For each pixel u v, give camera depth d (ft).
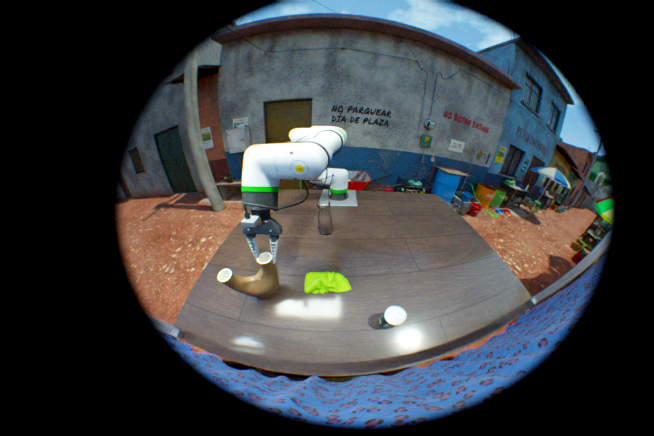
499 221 8.663
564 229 8.399
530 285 3.716
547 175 7.527
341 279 1.740
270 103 5.941
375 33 3.889
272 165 0.949
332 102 6.429
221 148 6.572
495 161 9.785
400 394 0.319
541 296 1.077
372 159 8.856
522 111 6.766
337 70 5.283
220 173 7.538
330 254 2.135
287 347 0.889
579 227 9.377
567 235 7.322
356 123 7.354
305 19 2.494
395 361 0.870
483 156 9.428
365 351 0.971
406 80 5.929
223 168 7.395
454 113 7.285
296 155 0.942
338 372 0.743
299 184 9.445
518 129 7.864
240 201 7.921
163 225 4.400
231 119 5.701
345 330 1.170
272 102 5.890
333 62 4.940
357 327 1.214
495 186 11.137
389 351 0.974
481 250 2.377
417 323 1.261
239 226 2.365
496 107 6.817
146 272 1.939
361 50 4.608
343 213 3.167
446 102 6.815
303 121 7.009
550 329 0.276
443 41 3.618
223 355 0.559
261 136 6.846
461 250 2.379
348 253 2.193
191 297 0.943
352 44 4.313
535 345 0.257
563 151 8.655
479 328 1.084
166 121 4.020
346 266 1.969
